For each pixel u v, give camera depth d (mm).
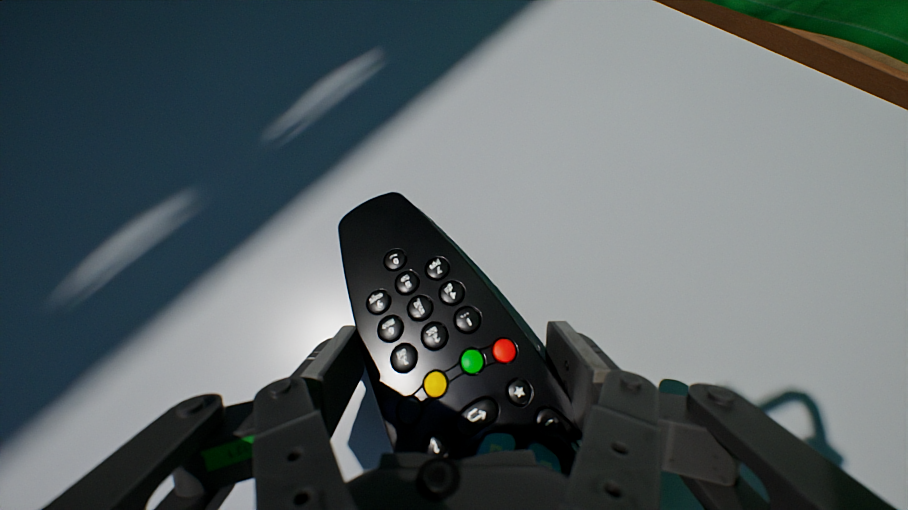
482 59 191
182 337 139
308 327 137
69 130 190
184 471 66
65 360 138
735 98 169
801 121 161
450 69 189
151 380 133
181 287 148
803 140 157
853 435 111
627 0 203
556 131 168
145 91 199
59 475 122
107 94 200
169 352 137
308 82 193
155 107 193
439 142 170
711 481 69
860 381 117
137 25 225
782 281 132
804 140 157
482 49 194
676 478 110
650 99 172
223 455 68
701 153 158
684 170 155
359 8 216
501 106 176
